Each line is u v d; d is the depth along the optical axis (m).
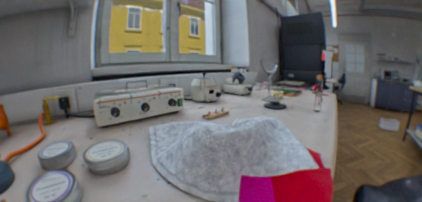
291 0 2.164
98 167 0.130
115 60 0.757
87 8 0.398
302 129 0.260
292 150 0.160
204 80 0.540
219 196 0.113
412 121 1.076
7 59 0.178
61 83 0.376
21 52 0.228
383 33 2.117
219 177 0.121
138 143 0.228
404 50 1.599
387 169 0.606
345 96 3.513
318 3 3.387
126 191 0.117
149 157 0.188
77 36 0.396
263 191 0.112
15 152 0.084
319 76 0.347
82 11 0.386
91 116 0.343
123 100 0.305
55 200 0.057
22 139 0.140
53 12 0.297
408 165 0.433
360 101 3.099
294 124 0.291
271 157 0.158
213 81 0.562
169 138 0.228
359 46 2.913
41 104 0.262
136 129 0.288
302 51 1.324
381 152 0.875
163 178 0.146
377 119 1.750
